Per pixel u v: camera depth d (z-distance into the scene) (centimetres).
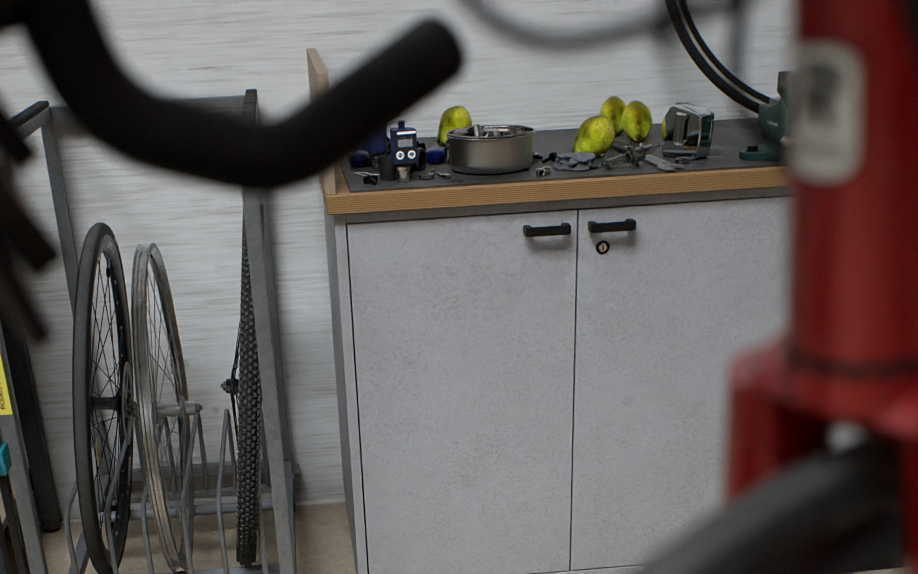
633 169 215.2
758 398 43.6
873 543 43.3
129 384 264.7
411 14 253.0
